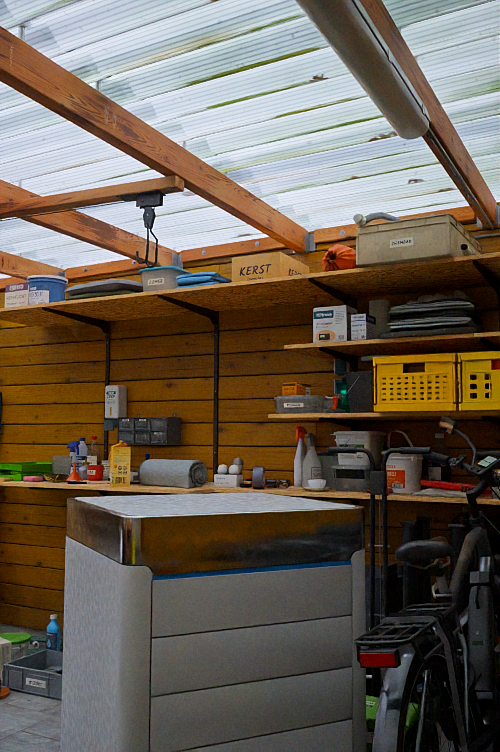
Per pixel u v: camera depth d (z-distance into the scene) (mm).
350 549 2183
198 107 2560
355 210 3755
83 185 3429
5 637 3966
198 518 1983
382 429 3731
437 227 3038
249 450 4086
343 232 3876
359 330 3356
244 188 3340
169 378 4390
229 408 4168
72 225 3603
